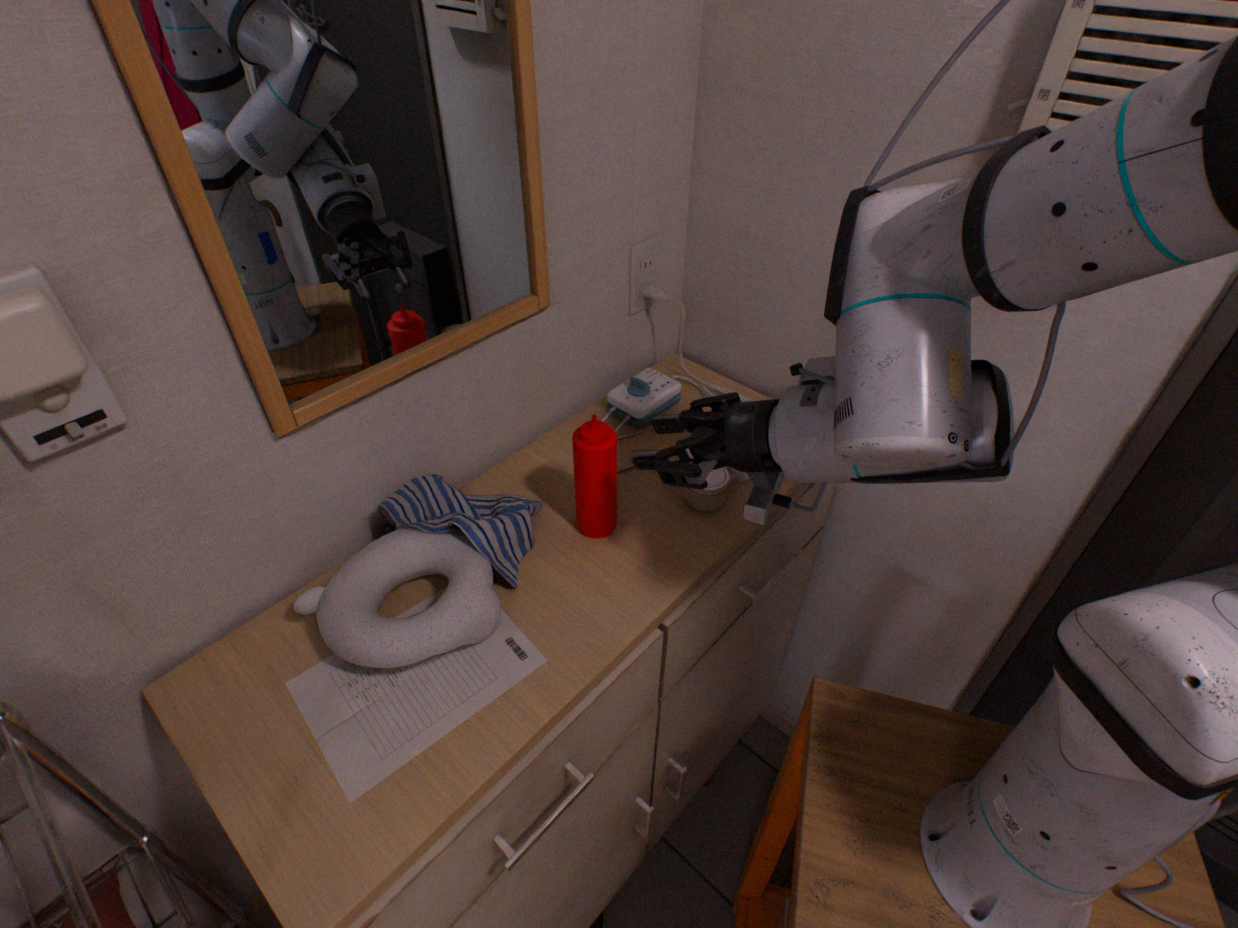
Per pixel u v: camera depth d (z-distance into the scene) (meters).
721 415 0.729
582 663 0.765
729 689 1.224
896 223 0.498
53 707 0.689
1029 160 0.407
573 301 1.004
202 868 0.959
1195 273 0.706
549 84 0.798
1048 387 0.861
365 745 0.693
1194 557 0.984
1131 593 0.458
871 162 0.876
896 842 0.708
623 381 1.202
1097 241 0.380
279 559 0.816
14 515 0.585
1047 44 0.698
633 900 1.410
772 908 1.270
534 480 0.995
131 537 0.670
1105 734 0.456
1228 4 0.575
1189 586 0.448
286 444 0.753
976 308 0.875
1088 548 1.087
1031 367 0.863
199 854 0.942
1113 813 0.490
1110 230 0.372
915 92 0.802
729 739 1.431
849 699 0.830
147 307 0.589
